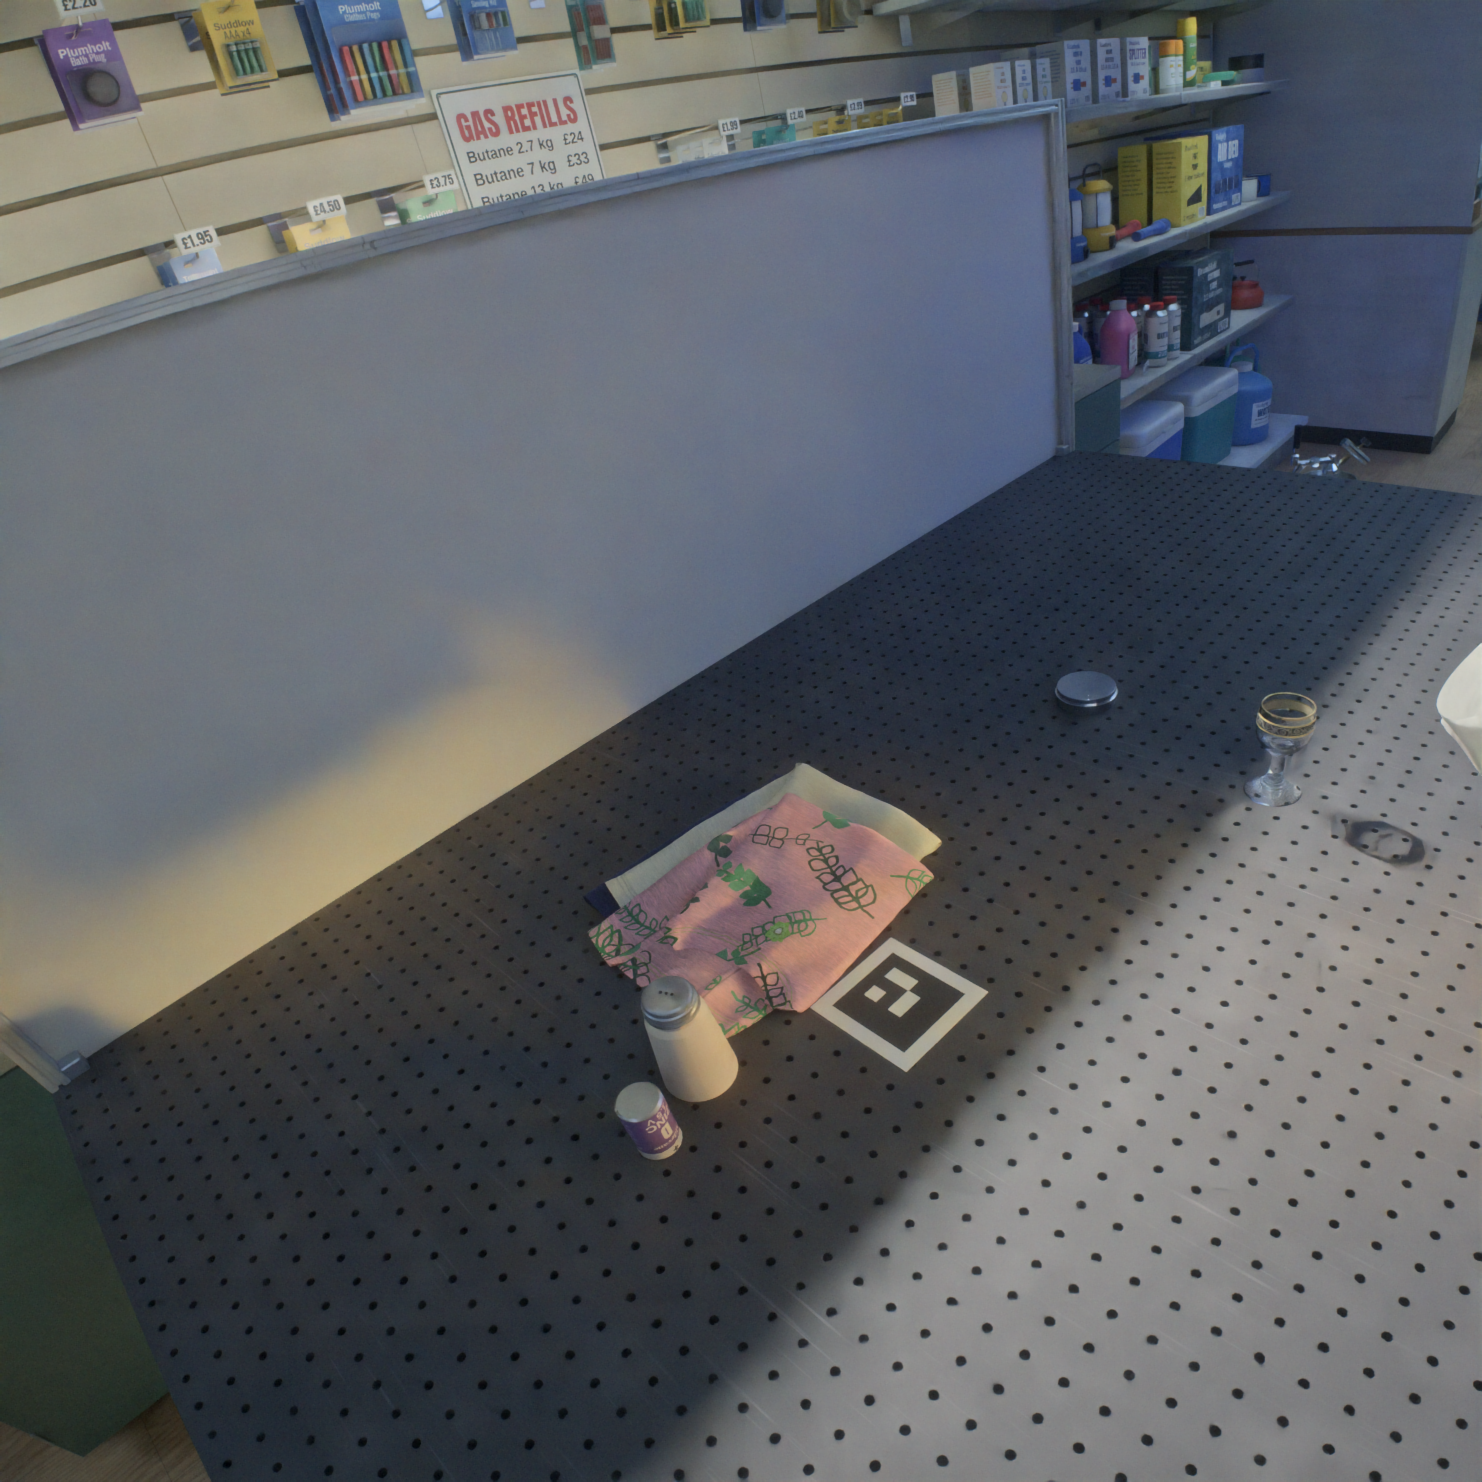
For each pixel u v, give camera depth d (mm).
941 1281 524
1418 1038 589
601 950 805
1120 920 731
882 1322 510
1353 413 3444
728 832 862
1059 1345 480
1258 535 1248
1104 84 2147
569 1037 735
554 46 1449
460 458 881
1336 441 3554
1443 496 1251
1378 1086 567
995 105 1886
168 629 747
